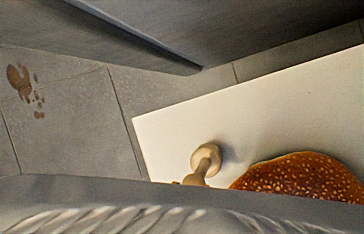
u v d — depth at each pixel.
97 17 0.335
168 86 1.221
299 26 0.797
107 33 0.362
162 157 0.345
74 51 0.378
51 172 1.275
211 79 1.205
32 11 0.243
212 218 0.073
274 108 0.333
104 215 0.072
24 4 0.231
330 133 0.329
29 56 1.264
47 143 1.271
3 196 0.076
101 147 1.253
